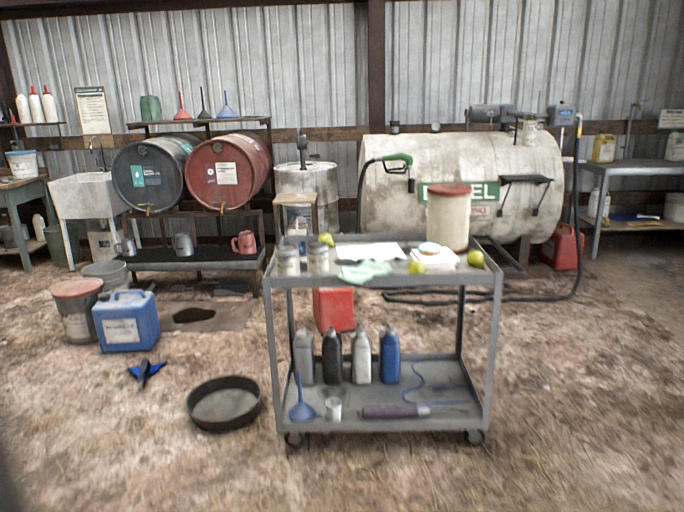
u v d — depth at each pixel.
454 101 4.530
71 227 4.656
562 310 3.299
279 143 4.686
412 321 3.216
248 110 4.584
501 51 4.354
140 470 1.983
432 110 4.548
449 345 2.897
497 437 2.112
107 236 4.466
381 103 4.347
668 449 1.995
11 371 2.746
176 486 1.896
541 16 4.244
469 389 2.248
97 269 3.484
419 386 2.275
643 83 4.418
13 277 4.261
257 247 3.837
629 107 4.494
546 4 4.210
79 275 4.260
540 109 4.528
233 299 3.655
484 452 2.027
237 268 3.571
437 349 2.856
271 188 4.479
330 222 4.204
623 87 4.434
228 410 2.350
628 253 4.373
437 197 2.012
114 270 3.536
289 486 1.883
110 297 2.940
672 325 3.032
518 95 4.483
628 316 3.178
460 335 2.454
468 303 3.458
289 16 4.297
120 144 4.523
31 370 2.753
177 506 1.800
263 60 4.455
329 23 4.309
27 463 2.031
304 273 1.915
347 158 4.725
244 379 2.489
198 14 4.329
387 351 2.247
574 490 1.812
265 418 2.290
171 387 2.558
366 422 1.982
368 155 3.596
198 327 3.217
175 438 2.169
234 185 3.697
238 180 3.684
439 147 3.614
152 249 3.863
